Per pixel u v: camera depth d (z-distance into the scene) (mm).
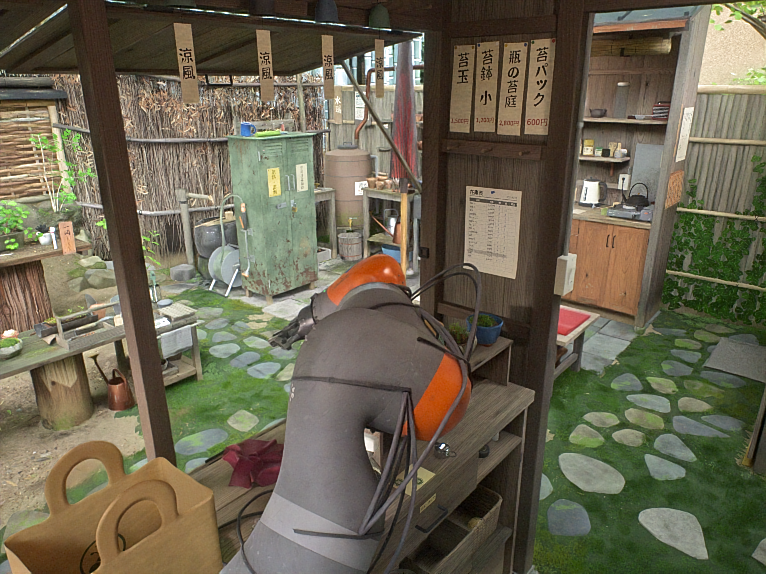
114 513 829
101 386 3644
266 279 4860
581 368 3843
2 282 4076
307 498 606
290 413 660
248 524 1346
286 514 606
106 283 5229
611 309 4570
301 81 6410
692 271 4635
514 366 2040
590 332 4405
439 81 1869
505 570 2205
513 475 2054
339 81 7476
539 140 1756
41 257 4056
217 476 1511
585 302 4675
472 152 1869
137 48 1506
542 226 1771
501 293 1993
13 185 5180
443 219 2060
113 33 1333
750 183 4232
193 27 1380
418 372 662
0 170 5042
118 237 1176
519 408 1853
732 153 4253
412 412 664
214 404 3431
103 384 3668
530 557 2219
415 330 701
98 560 1013
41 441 3086
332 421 630
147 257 5918
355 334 661
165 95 5499
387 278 1034
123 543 1047
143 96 5367
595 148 4797
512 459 2037
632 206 4380
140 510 1061
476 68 1824
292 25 1477
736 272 4436
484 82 1820
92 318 3235
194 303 5011
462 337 1714
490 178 1900
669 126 3865
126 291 1219
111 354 4075
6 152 5082
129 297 1223
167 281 5579
